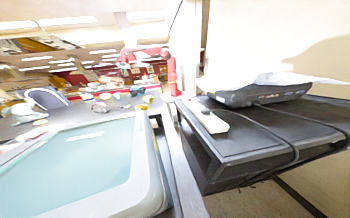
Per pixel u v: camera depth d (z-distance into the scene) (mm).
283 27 477
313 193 547
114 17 1841
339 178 440
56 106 1160
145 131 238
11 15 1468
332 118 237
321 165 485
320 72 409
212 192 634
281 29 486
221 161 165
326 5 355
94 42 2230
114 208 104
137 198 110
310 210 581
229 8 718
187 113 365
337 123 219
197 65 2331
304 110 286
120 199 111
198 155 391
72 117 779
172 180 270
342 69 360
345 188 432
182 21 1745
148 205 107
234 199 684
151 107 771
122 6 1582
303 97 371
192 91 2818
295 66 475
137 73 9256
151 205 109
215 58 1024
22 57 3407
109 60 6054
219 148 194
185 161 200
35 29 1894
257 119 272
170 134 292
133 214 101
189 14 1700
